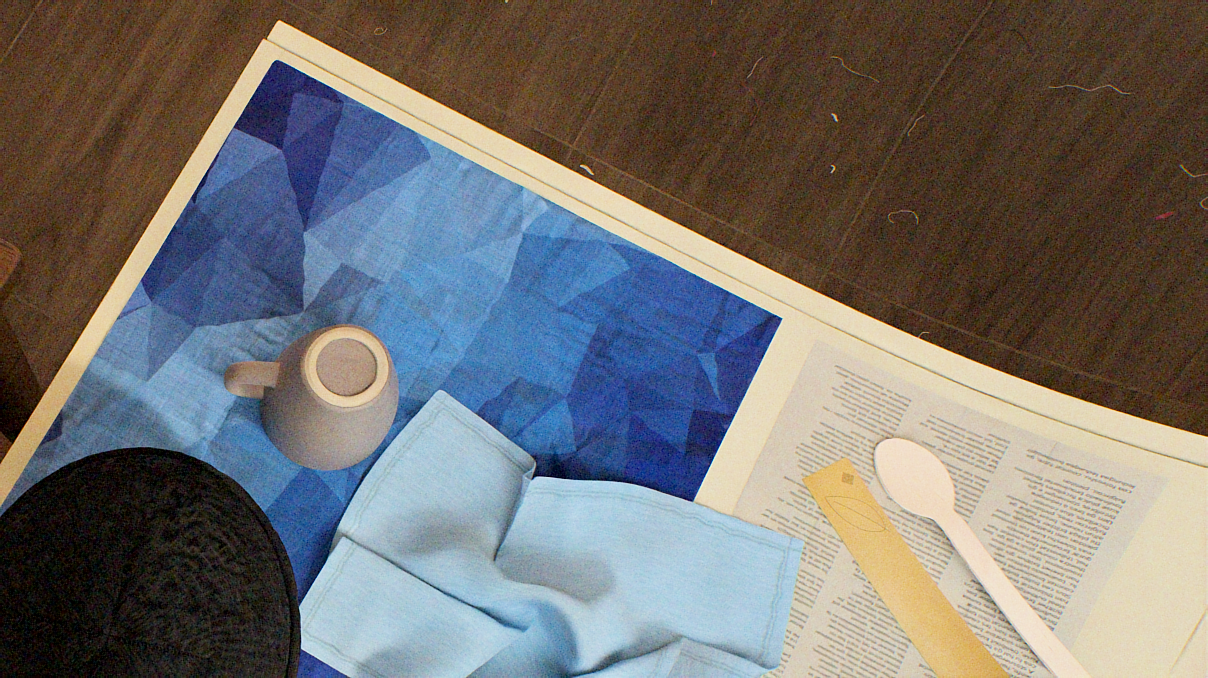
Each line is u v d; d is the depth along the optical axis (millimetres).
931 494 580
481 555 534
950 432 592
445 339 594
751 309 602
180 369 586
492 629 542
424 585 548
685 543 573
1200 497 587
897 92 1593
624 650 554
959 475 587
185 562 429
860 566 575
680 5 1616
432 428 580
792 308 604
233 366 549
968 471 587
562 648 552
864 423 591
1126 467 589
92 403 581
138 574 409
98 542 425
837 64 1600
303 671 555
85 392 582
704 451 585
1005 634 570
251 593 446
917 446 583
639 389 591
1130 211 1558
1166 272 1541
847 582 573
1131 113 1584
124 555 419
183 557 430
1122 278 1539
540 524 569
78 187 1532
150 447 521
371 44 1591
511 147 622
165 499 453
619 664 543
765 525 578
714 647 560
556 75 1588
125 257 1512
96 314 592
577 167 1559
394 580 552
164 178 1538
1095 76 1595
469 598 546
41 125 1549
